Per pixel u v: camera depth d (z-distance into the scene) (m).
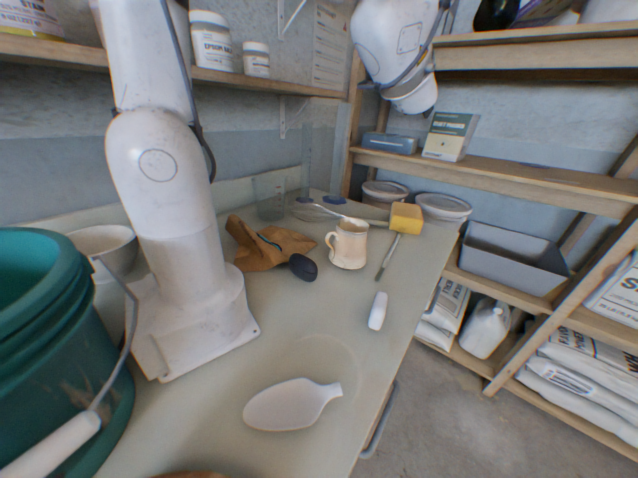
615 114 0.839
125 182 0.190
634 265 0.751
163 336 0.243
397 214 0.643
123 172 0.186
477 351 1.164
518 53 0.695
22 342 0.137
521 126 0.997
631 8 0.570
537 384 1.012
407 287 0.451
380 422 0.355
